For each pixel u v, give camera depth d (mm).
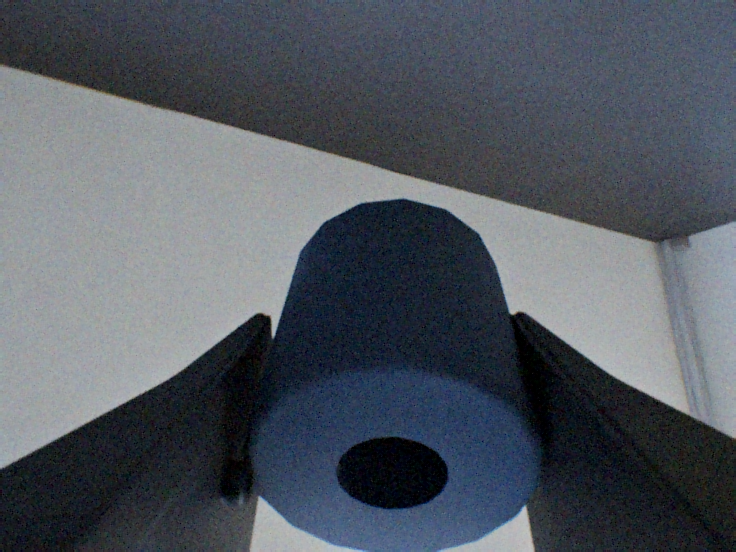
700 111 476
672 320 777
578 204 662
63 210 378
